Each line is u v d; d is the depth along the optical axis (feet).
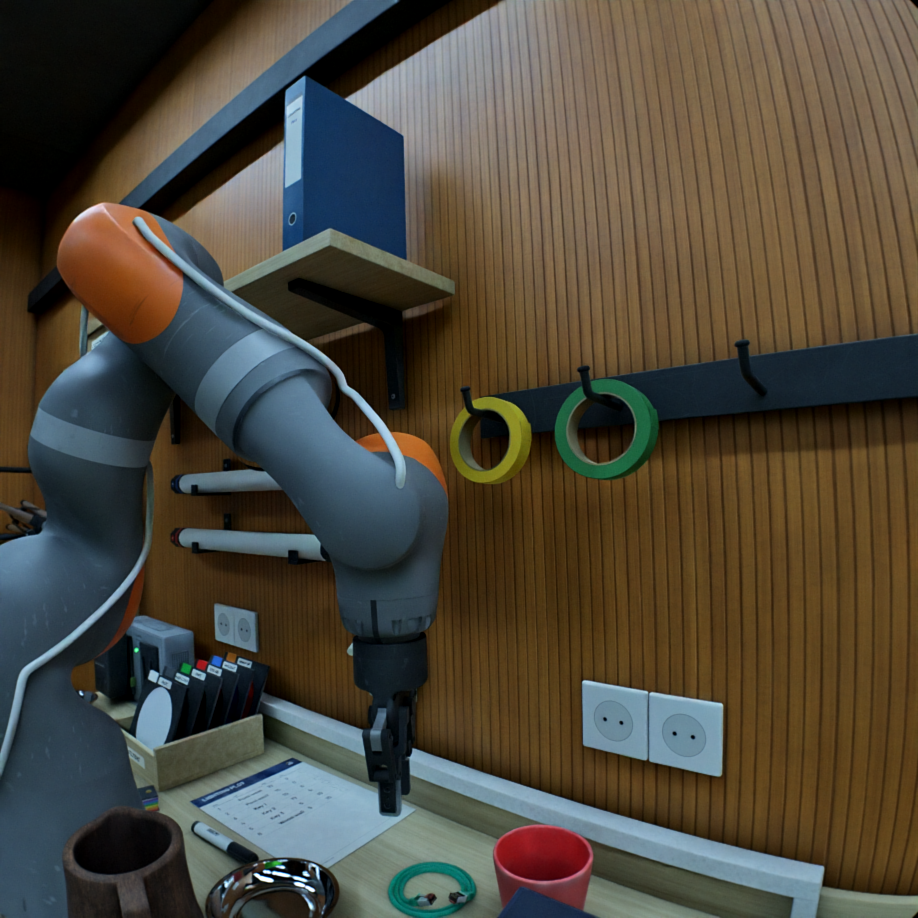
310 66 3.333
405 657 1.760
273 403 1.737
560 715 2.385
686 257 2.091
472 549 2.703
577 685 2.340
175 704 3.097
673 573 2.103
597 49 2.321
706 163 2.037
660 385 2.087
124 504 2.124
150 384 2.099
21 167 6.977
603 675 2.268
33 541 2.055
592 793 2.275
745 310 1.955
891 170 1.640
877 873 1.580
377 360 3.151
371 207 2.686
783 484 1.869
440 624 2.820
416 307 2.971
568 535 2.385
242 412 1.754
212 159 4.284
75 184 6.937
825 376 1.735
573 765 2.337
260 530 3.850
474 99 2.751
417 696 2.907
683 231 2.098
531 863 2.012
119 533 2.161
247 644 3.880
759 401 1.867
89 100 5.857
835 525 1.761
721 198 2.005
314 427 1.674
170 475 4.739
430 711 2.849
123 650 4.175
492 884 2.134
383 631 1.723
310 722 3.216
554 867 1.997
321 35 3.272
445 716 2.786
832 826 1.700
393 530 1.600
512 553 2.560
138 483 2.167
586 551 2.331
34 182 7.391
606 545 2.277
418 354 2.954
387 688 1.738
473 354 2.725
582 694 2.296
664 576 2.125
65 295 6.896
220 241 4.311
